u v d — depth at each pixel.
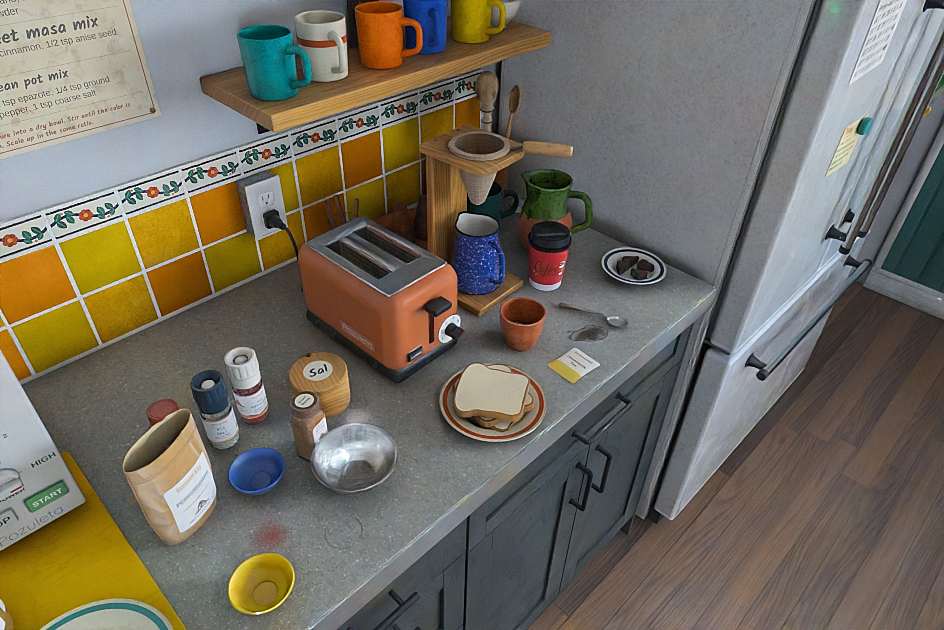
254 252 1.327
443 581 1.093
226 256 1.283
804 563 1.883
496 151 1.185
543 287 1.337
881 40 1.151
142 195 1.108
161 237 1.168
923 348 2.632
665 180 1.384
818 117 1.118
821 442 2.237
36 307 1.067
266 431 1.035
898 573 1.864
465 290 1.293
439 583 1.083
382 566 0.861
